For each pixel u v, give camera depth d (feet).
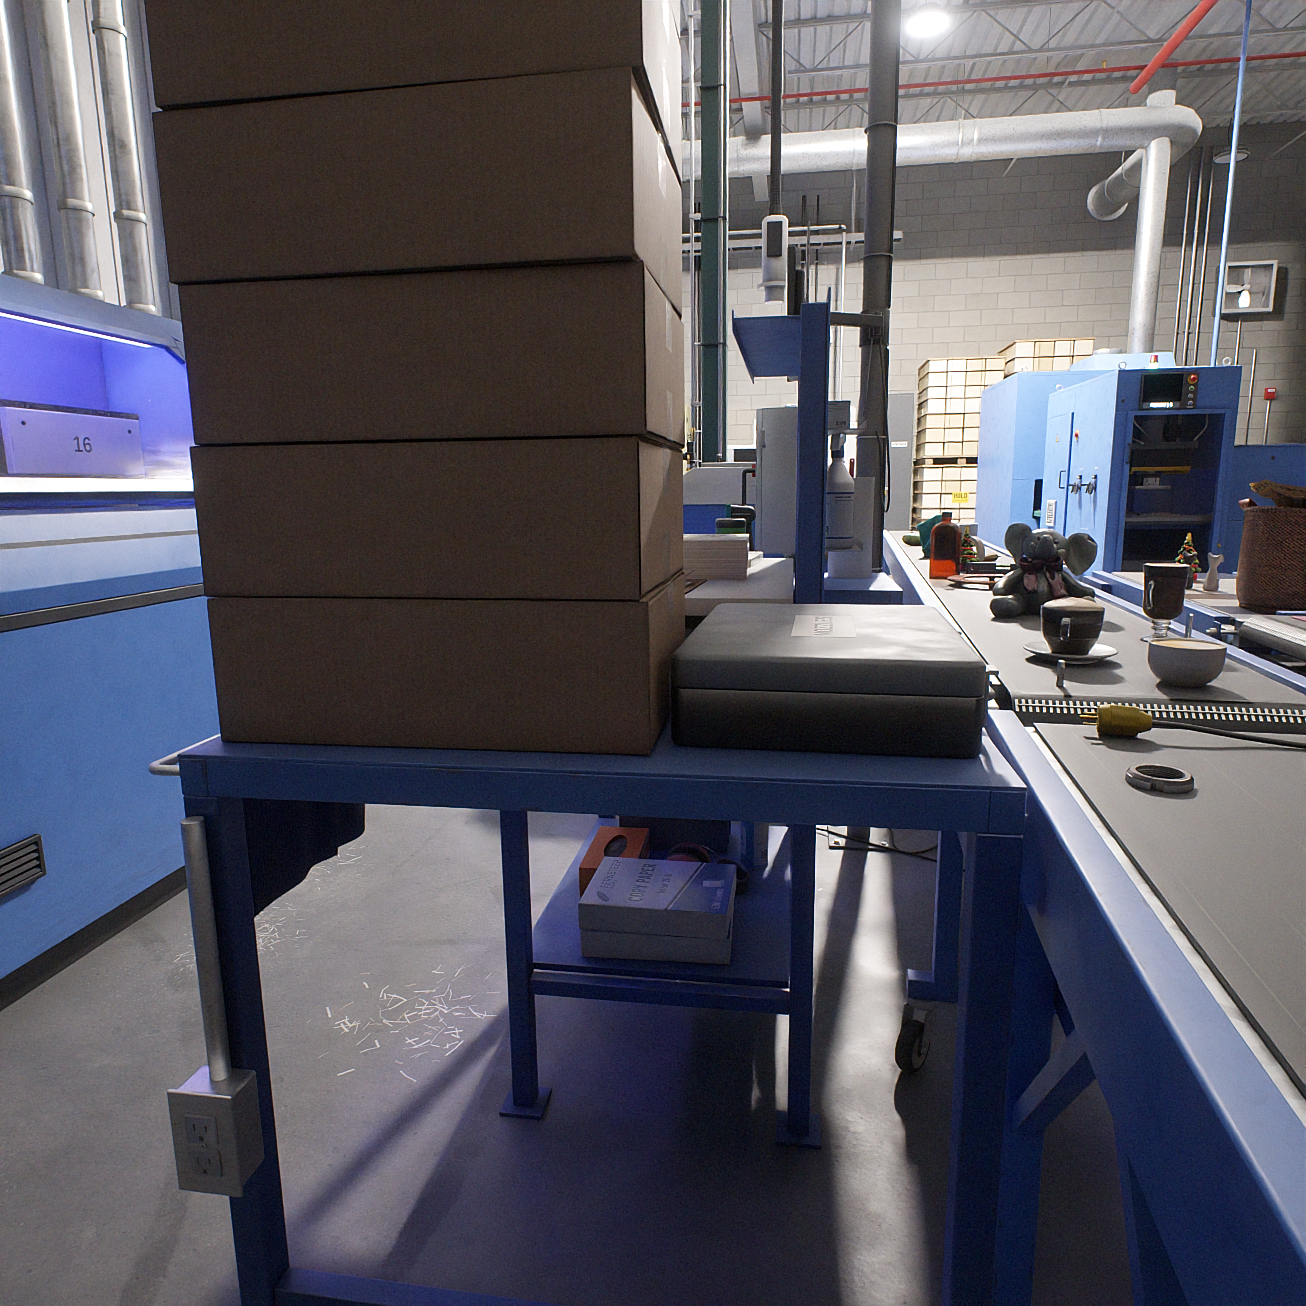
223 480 2.837
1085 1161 4.938
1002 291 37.795
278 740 2.954
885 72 8.053
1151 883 2.153
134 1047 6.065
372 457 2.739
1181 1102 1.492
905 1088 5.554
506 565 2.729
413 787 2.748
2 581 6.264
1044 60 29.728
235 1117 2.923
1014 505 27.723
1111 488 20.997
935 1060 5.821
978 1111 2.643
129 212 10.931
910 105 33.115
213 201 2.668
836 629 3.252
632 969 5.258
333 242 2.627
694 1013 6.376
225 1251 4.422
